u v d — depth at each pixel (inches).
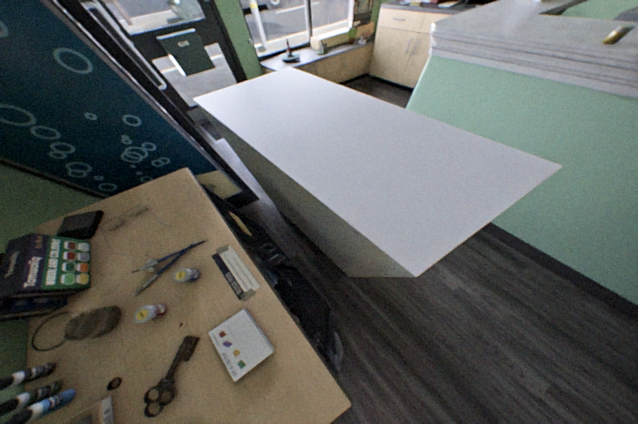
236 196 54.77
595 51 20.45
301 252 52.06
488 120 33.32
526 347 36.99
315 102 21.33
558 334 37.69
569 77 23.56
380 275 16.66
